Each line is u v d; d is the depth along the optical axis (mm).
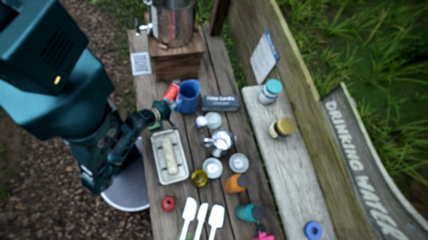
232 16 1219
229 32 2522
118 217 1701
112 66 2187
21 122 392
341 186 628
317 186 727
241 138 1203
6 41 273
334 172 651
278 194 703
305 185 724
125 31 2365
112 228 1666
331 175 665
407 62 2448
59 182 1739
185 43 1081
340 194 636
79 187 1747
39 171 1748
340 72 2450
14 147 1792
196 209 1044
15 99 405
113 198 1520
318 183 734
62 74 337
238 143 1190
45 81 310
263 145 759
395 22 2713
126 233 1667
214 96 1206
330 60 2491
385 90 2326
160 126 1175
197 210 1043
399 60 2492
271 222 1061
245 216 910
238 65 2367
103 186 804
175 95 1192
